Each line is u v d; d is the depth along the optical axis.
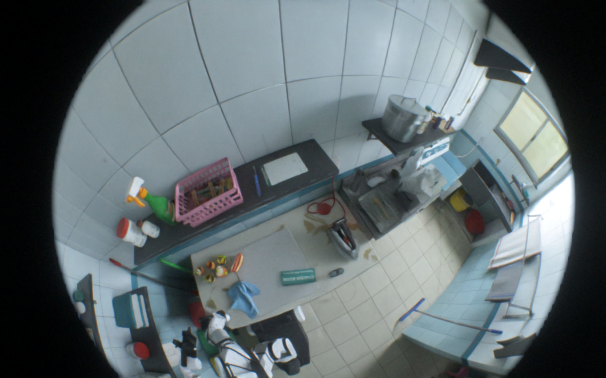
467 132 1.446
